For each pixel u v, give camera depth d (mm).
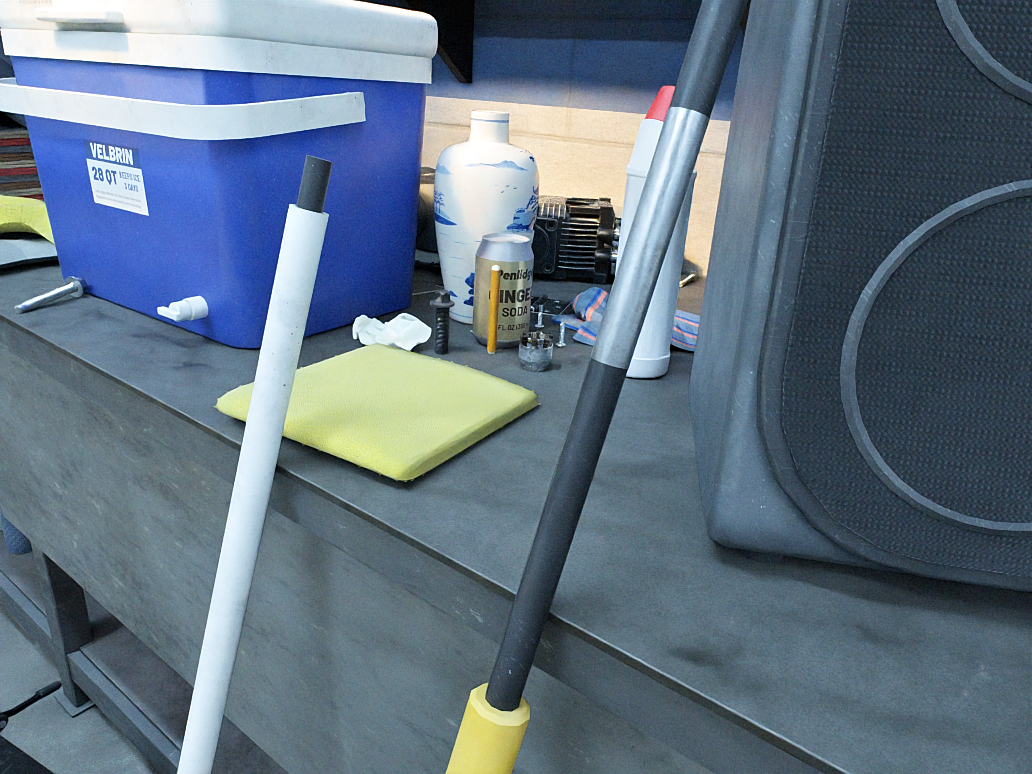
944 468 417
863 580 476
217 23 649
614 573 466
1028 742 360
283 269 510
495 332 821
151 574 860
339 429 575
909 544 429
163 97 722
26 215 1103
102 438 841
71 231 913
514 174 845
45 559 1222
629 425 676
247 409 608
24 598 1427
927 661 409
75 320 849
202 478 716
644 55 1231
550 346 792
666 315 766
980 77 374
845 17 381
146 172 780
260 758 1127
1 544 1576
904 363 408
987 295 394
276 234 762
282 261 509
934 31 373
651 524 522
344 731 677
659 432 666
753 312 434
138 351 771
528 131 1408
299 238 503
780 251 413
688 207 732
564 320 942
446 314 803
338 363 714
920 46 375
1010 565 422
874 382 413
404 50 831
